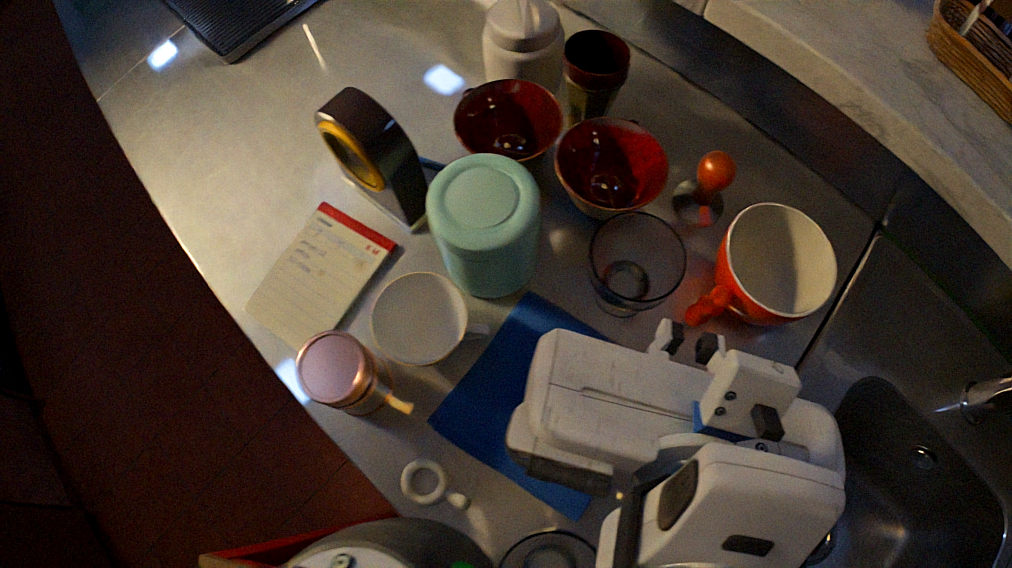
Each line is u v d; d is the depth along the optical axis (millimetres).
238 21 640
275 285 497
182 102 611
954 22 394
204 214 541
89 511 1169
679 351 474
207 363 1392
